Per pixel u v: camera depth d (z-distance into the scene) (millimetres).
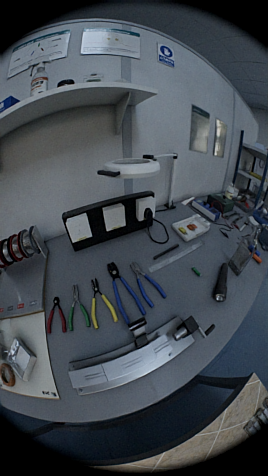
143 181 672
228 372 497
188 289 379
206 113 544
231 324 260
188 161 727
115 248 528
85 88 186
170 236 585
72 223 401
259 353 481
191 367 196
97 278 416
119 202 488
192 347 239
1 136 176
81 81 244
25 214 436
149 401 138
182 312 322
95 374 154
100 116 386
